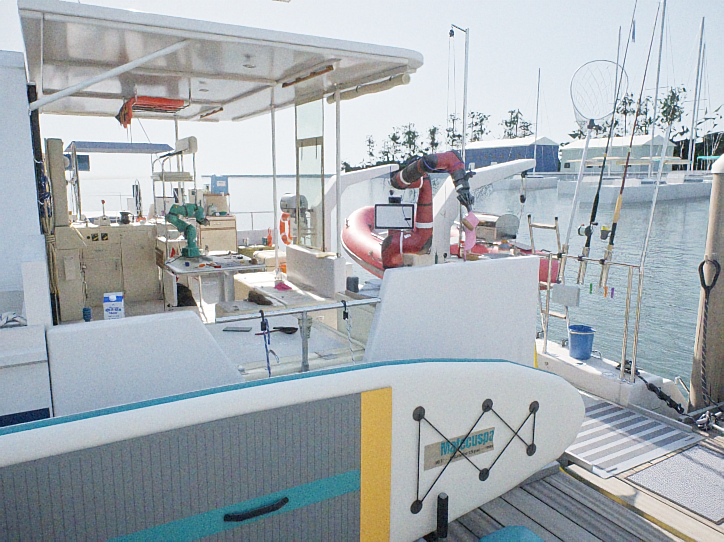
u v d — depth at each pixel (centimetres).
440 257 503.3
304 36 318.0
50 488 143.1
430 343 269.0
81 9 262.2
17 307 226.6
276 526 178.1
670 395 348.7
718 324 357.9
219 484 166.2
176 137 686.9
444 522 208.7
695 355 373.0
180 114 674.5
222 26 294.9
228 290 479.2
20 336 182.1
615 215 372.7
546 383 232.1
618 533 233.4
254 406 169.9
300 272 533.2
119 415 152.7
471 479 220.0
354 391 187.1
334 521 189.2
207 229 805.7
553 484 270.6
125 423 152.3
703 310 364.4
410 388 198.5
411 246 338.8
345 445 186.8
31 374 185.7
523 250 632.4
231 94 510.7
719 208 349.9
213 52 338.8
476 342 283.9
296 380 179.4
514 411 225.7
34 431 143.0
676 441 314.0
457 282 271.7
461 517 244.4
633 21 379.7
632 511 254.2
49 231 298.4
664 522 241.1
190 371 212.3
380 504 198.1
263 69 391.9
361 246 699.1
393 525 203.6
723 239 349.9
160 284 672.5
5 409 183.4
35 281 184.8
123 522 153.6
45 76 420.7
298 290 510.5
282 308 450.8
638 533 233.4
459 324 276.4
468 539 229.4
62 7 258.3
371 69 391.3
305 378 181.3
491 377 217.9
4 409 183.3
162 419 156.9
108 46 323.6
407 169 304.7
